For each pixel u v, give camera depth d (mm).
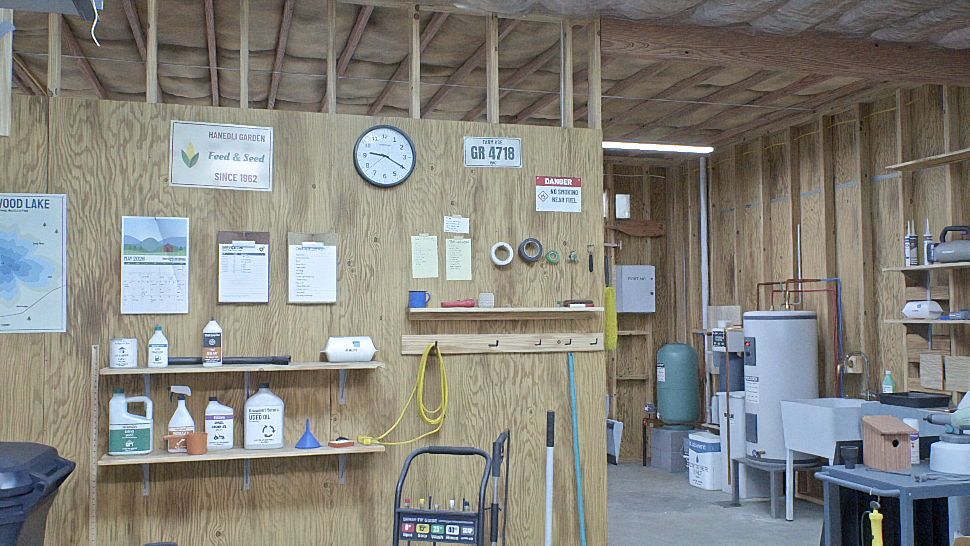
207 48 5379
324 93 6497
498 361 4280
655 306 8945
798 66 4868
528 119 7340
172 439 3713
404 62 5638
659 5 4223
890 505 3997
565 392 4372
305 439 3826
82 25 4925
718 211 8267
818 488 6856
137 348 3818
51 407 3711
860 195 6295
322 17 4741
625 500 6892
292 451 3733
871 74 5006
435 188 4232
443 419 4189
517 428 4292
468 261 4260
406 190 4191
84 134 3798
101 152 3814
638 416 8833
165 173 3885
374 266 4130
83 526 3724
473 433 4228
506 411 4280
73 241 3766
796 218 7082
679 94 6501
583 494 4373
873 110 6299
